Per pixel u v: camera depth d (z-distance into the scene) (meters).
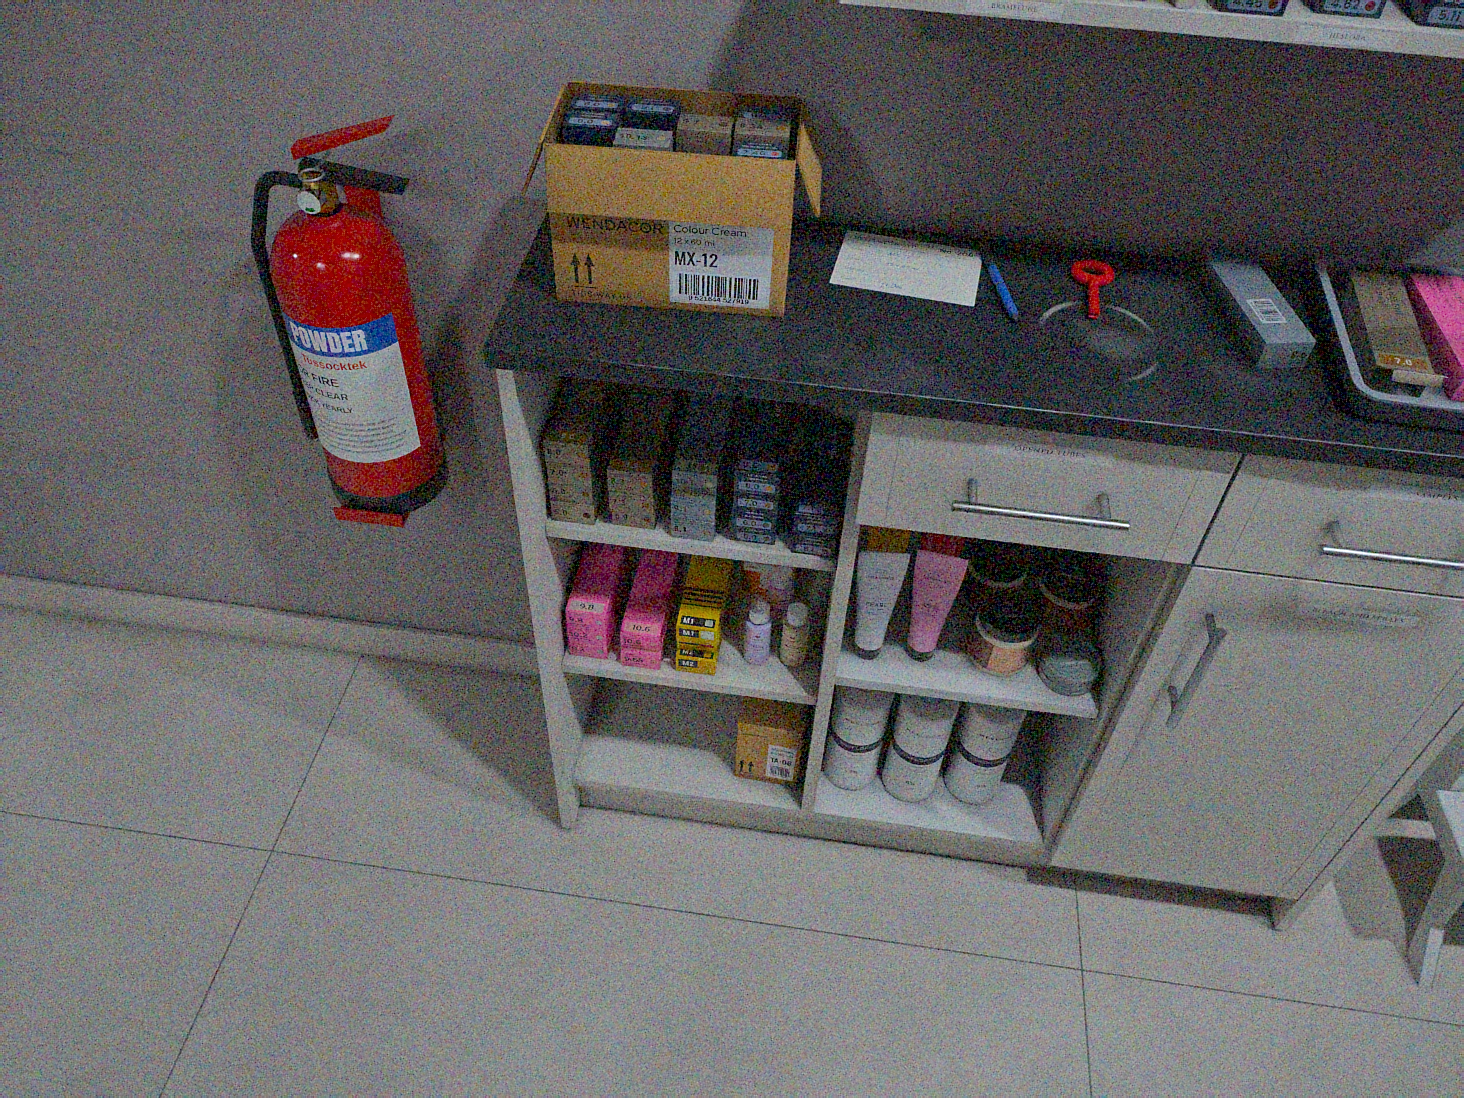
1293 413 1.060
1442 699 1.275
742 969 1.626
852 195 1.254
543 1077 1.517
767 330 1.122
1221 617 1.231
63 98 1.302
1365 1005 1.619
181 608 1.962
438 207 1.337
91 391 1.633
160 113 1.299
